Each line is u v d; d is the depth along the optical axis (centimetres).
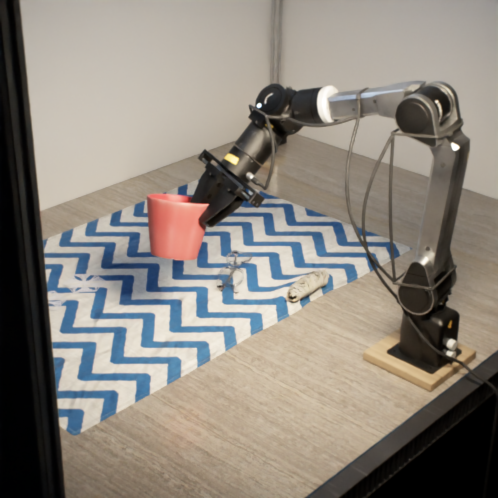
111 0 205.8
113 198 216.2
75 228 202.2
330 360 159.9
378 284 183.1
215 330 167.5
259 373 156.3
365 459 138.2
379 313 173.6
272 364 158.6
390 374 156.6
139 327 167.9
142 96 220.8
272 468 135.7
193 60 229.2
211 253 193.1
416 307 151.6
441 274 153.1
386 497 223.3
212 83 236.5
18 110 77.0
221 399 149.8
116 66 212.4
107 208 211.4
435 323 152.3
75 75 204.9
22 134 78.1
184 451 138.6
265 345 163.7
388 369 157.0
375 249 195.9
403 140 231.5
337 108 148.8
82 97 208.2
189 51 227.3
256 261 190.4
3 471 96.9
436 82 144.4
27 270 82.3
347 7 230.2
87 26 203.2
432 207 145.7
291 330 168.0
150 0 213.7
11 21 73.9
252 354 161.1
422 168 230.4
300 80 247.6
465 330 169.0
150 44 217.7
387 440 142.1
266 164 235.5
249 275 185.3
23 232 80.7
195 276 184.5
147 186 222.5
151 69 220.3
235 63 240.3
